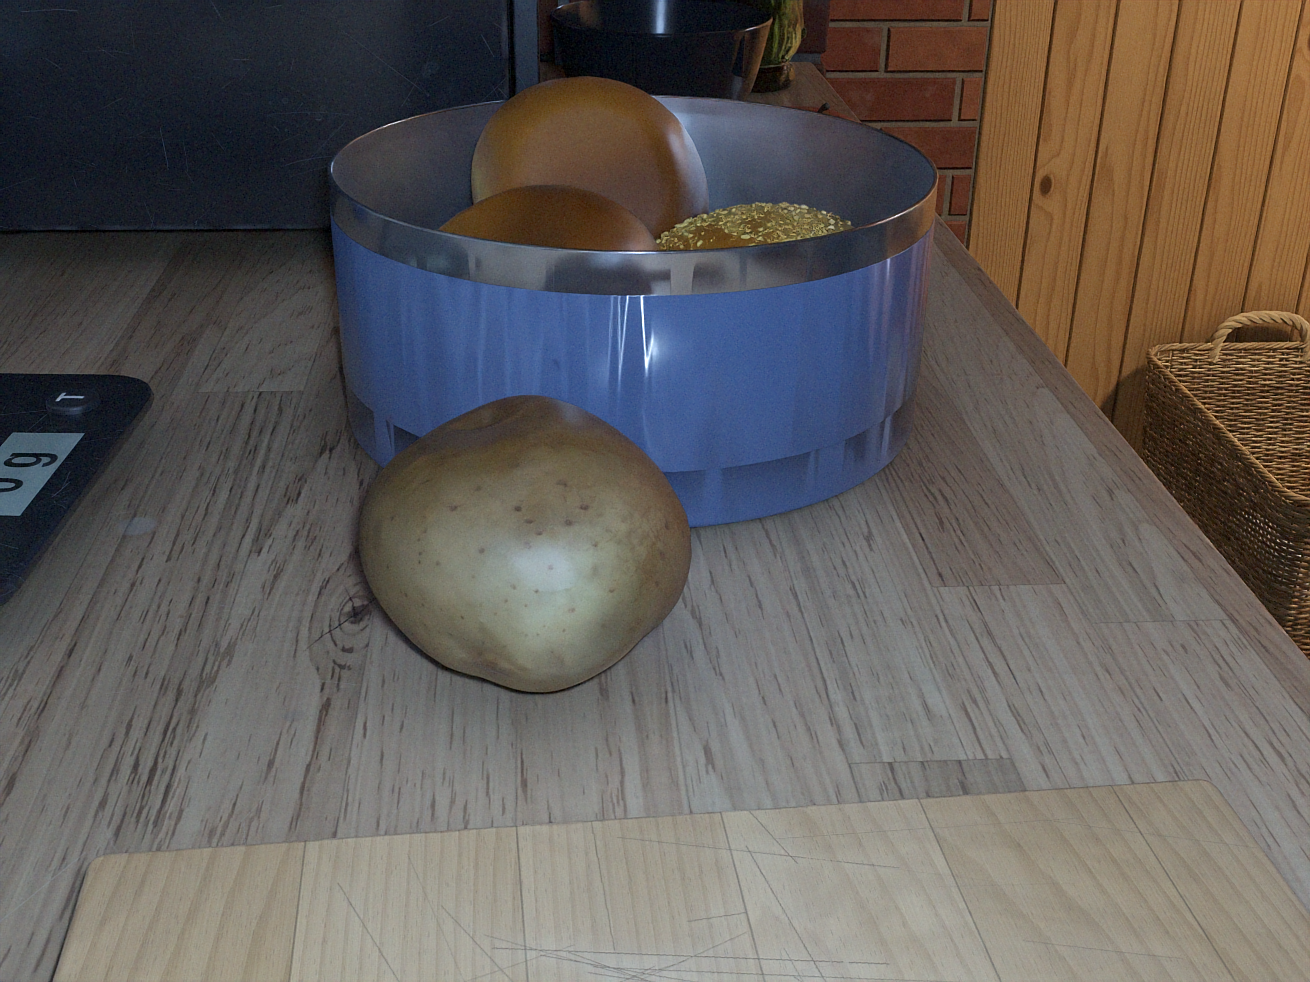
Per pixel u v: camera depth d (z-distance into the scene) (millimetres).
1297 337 2419
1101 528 507
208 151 714
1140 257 2340
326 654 432
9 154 708
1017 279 2341
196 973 295
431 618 384
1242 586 474
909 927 309
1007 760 392
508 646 378
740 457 492
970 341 659
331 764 387
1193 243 2335
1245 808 376
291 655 432
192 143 712
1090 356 2407
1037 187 2278
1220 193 2303
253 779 381
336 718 405
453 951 301
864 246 485
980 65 2191
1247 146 2273
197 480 529
